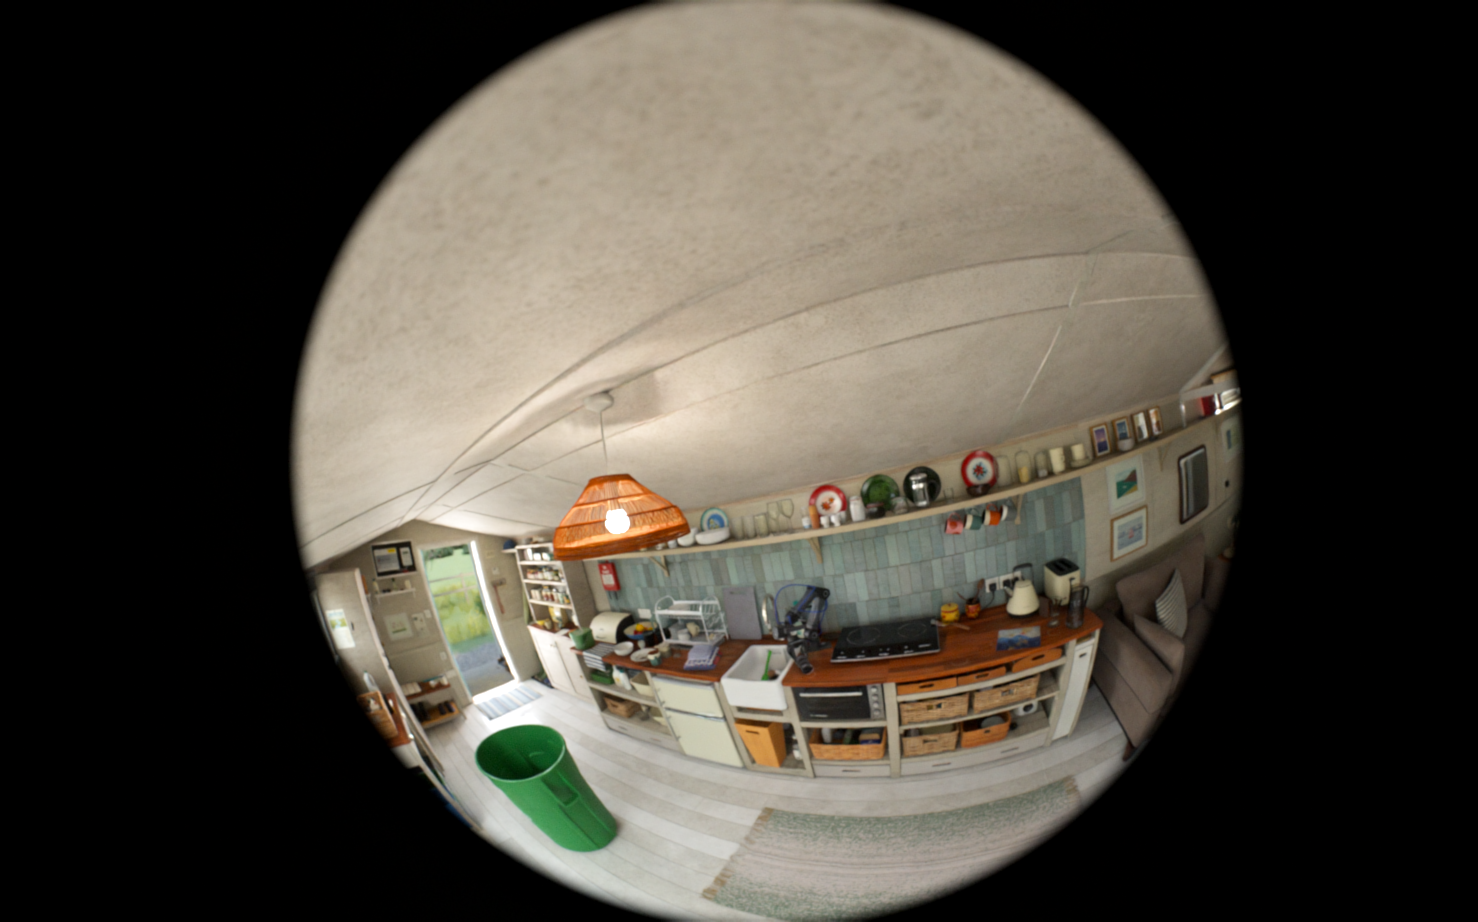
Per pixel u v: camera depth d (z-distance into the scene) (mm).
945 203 247
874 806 1070
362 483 325
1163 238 177
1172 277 299
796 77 81
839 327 703
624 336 434
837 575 2005
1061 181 155
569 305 271
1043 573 1511
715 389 906
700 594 2381
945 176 191
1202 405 817
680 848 847
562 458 1212
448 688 1710
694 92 82
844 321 669
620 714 2120
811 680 1483
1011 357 824
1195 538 755
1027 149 121
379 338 112
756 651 2020
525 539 3010
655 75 63
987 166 164
